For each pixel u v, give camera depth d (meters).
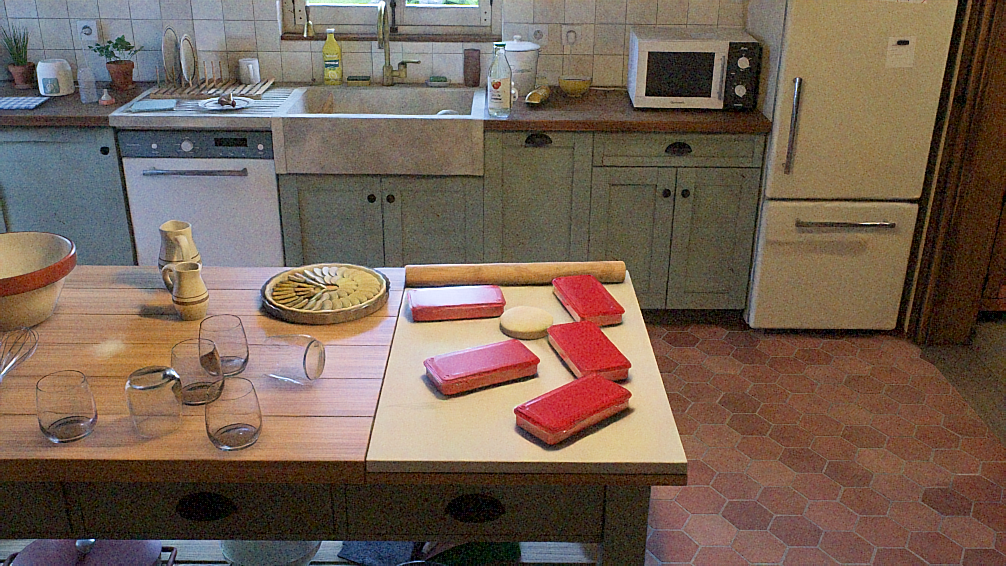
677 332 3.982
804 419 3.362
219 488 1.606
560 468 1.537
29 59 4.104
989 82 3.465
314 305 2.006
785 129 3.576
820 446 3.206
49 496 1.611
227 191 3.751
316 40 4.087
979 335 3.985
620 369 1.753
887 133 3.583
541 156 3.699
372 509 1.624
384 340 1.915
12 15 4.031
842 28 3.429
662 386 1.757
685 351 3.826
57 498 1.612
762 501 2.925
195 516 1.596
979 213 3.678
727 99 3.713
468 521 1.601
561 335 1.863
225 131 3.655
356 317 1.999
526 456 1.544
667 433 1.611
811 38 3.443
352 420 1.638
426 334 1.941
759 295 3.846
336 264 2.204
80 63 4.112
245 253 3.855
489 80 3.584
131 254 3.847
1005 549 2.729
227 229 3.814
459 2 7.777
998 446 3.218
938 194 3.692
